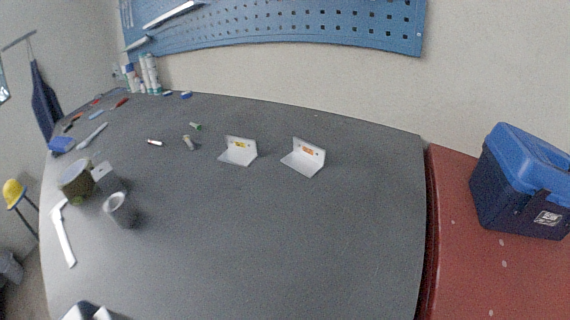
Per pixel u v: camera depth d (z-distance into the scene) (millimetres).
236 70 612
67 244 172
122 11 727
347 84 464
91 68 1118
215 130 471
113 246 200
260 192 301
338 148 389
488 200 201
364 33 355
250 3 431
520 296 87
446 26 262
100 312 71
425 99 376
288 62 509
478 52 246
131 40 859
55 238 174
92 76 1156
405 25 300
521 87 207
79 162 295
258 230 245
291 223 253
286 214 266
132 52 882
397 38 325
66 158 405
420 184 293
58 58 760
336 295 170
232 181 322
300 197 290
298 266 202
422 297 178
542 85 160
